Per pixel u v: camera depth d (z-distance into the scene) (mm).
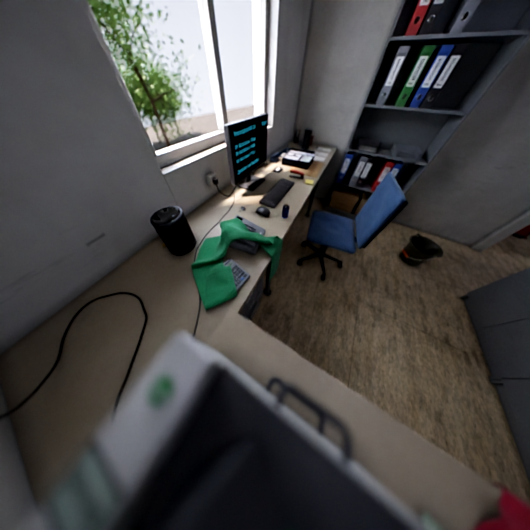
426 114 1333
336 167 2034
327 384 299
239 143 883
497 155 1269
